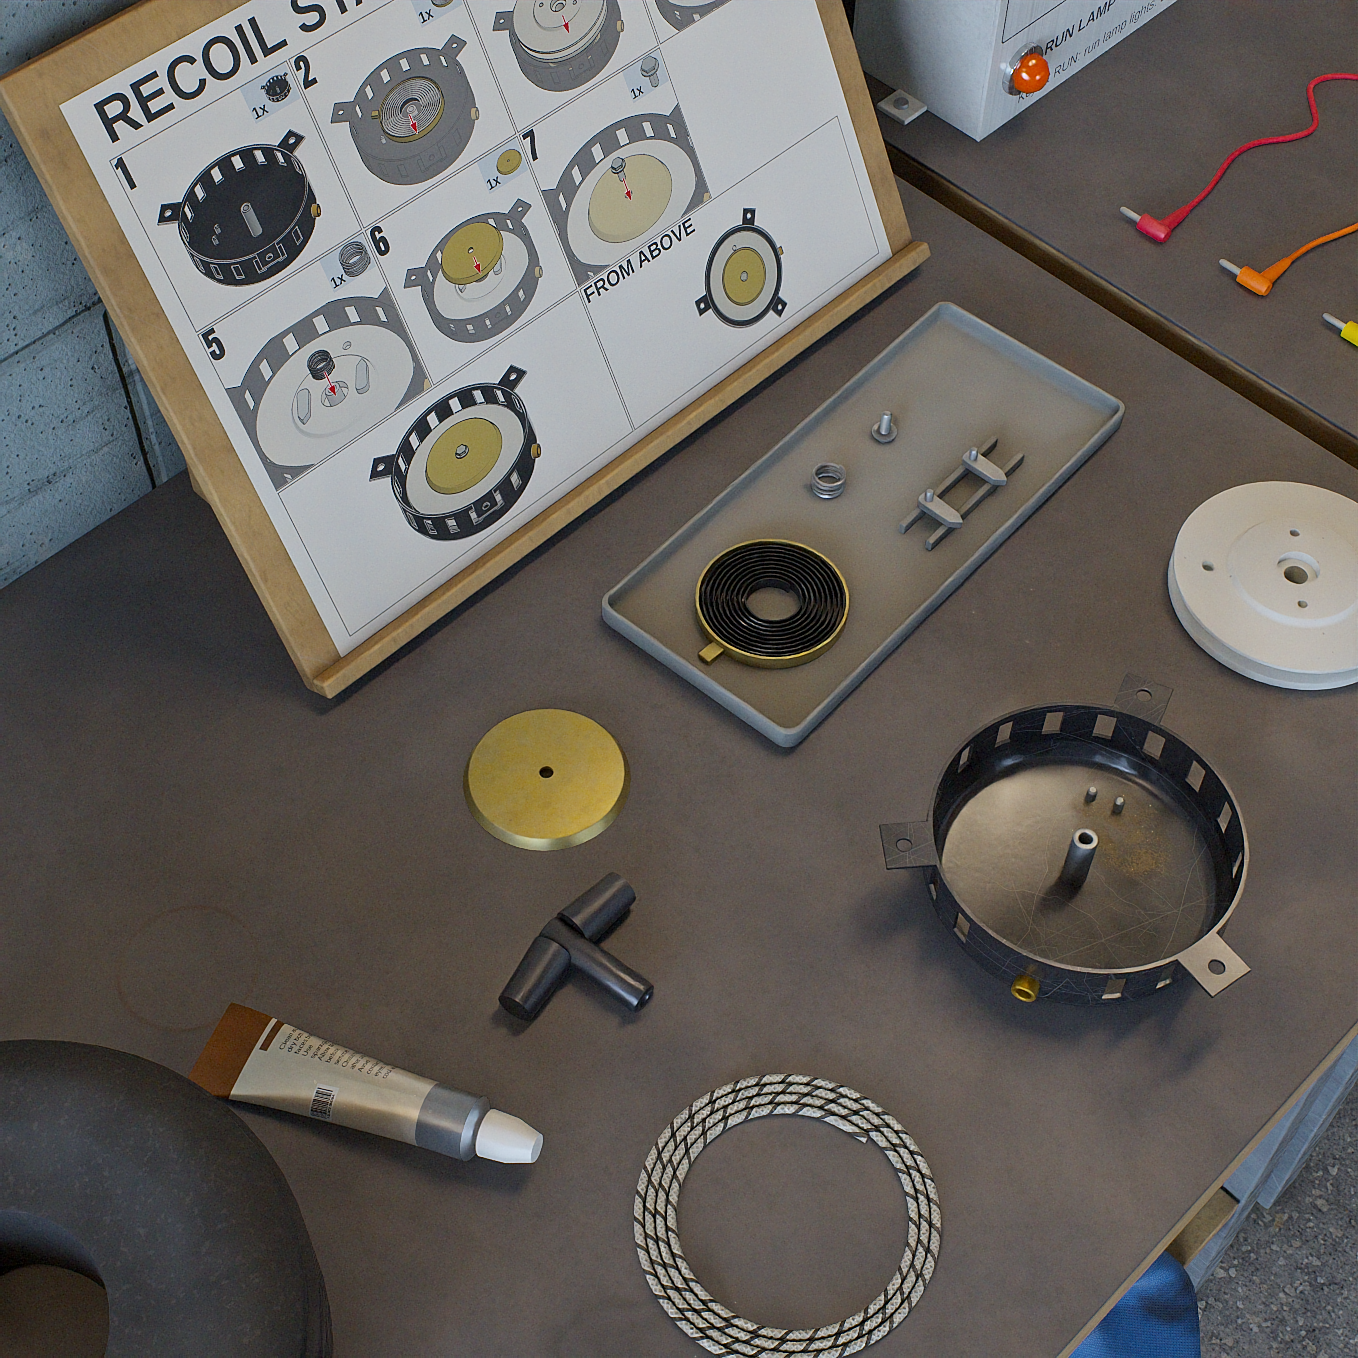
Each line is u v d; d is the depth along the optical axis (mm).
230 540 1026
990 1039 966
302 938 993
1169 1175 928
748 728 1066
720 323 1176
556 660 1090
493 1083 950
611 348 1133
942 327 1229
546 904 1005
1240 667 1085
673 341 1158
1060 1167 930
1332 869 1021
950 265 1265
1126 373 1214
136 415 1111
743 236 1172
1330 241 1281
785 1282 898
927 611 1100
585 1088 950
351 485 1050
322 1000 974
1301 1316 1788
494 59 1045
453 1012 971
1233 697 1081
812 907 1006
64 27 929
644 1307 891
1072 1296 896
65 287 1020
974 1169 929
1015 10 1266
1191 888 1011
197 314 977
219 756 1053
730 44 1135
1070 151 1327
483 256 1068
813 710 1054
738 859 1021
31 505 1093
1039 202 1299
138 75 933
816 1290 896
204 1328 801
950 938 997
